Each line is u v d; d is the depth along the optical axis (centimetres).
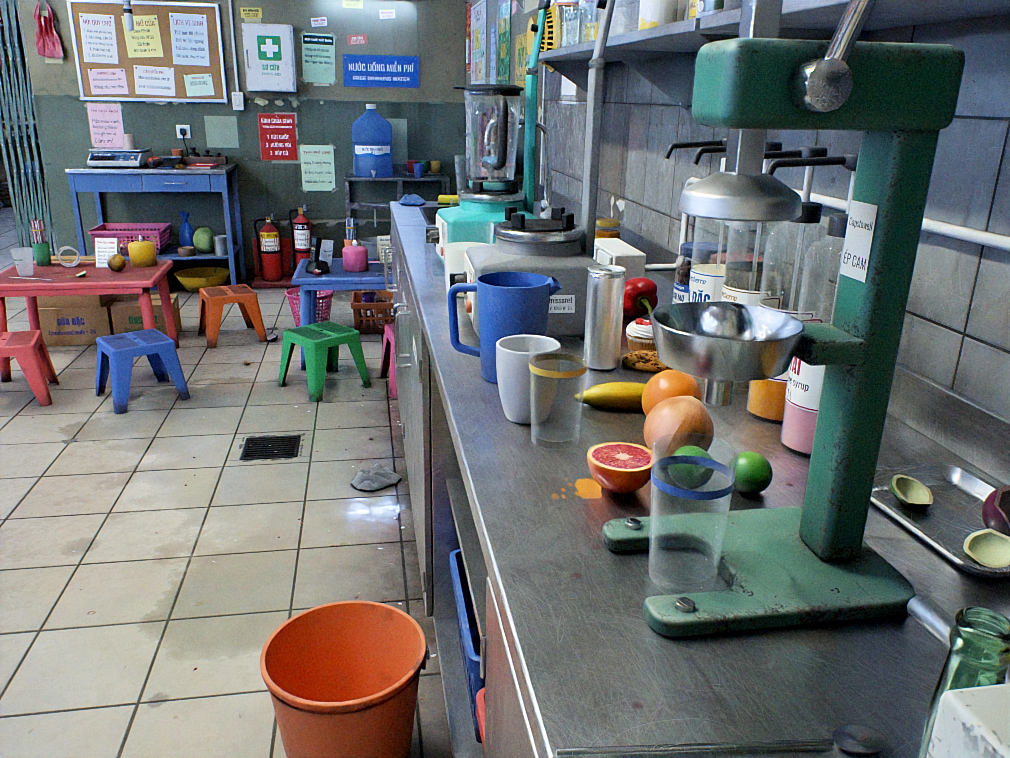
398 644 160.7
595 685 58.9
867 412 67.3
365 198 565.5
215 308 415.9
